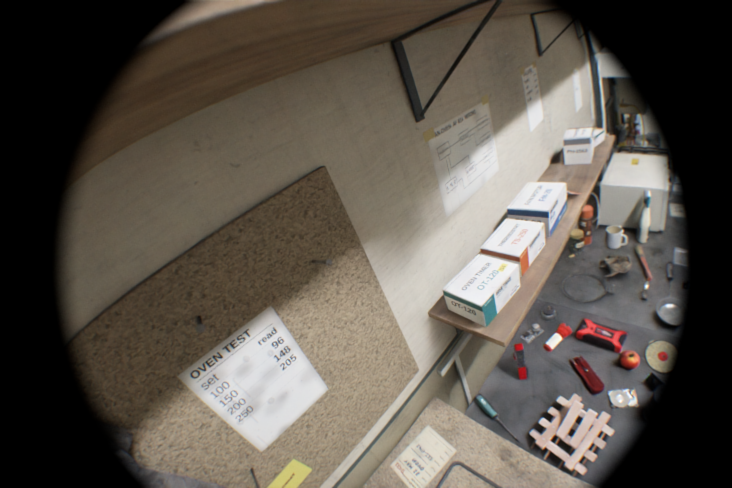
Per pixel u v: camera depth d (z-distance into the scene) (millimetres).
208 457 395
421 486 626
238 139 364
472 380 998
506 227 764
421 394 785
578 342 1015
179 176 327
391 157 547
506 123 824
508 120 829
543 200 762
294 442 501
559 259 1396
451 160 669
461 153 691
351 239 501
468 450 655
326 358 515
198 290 353
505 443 634
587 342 999
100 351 285
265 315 421
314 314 479
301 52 286
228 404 405
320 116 435
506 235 737
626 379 828
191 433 373
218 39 147
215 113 338
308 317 473
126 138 244
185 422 366
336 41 306
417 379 756
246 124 366
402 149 562
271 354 439
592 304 1115
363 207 525
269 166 399
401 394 721
